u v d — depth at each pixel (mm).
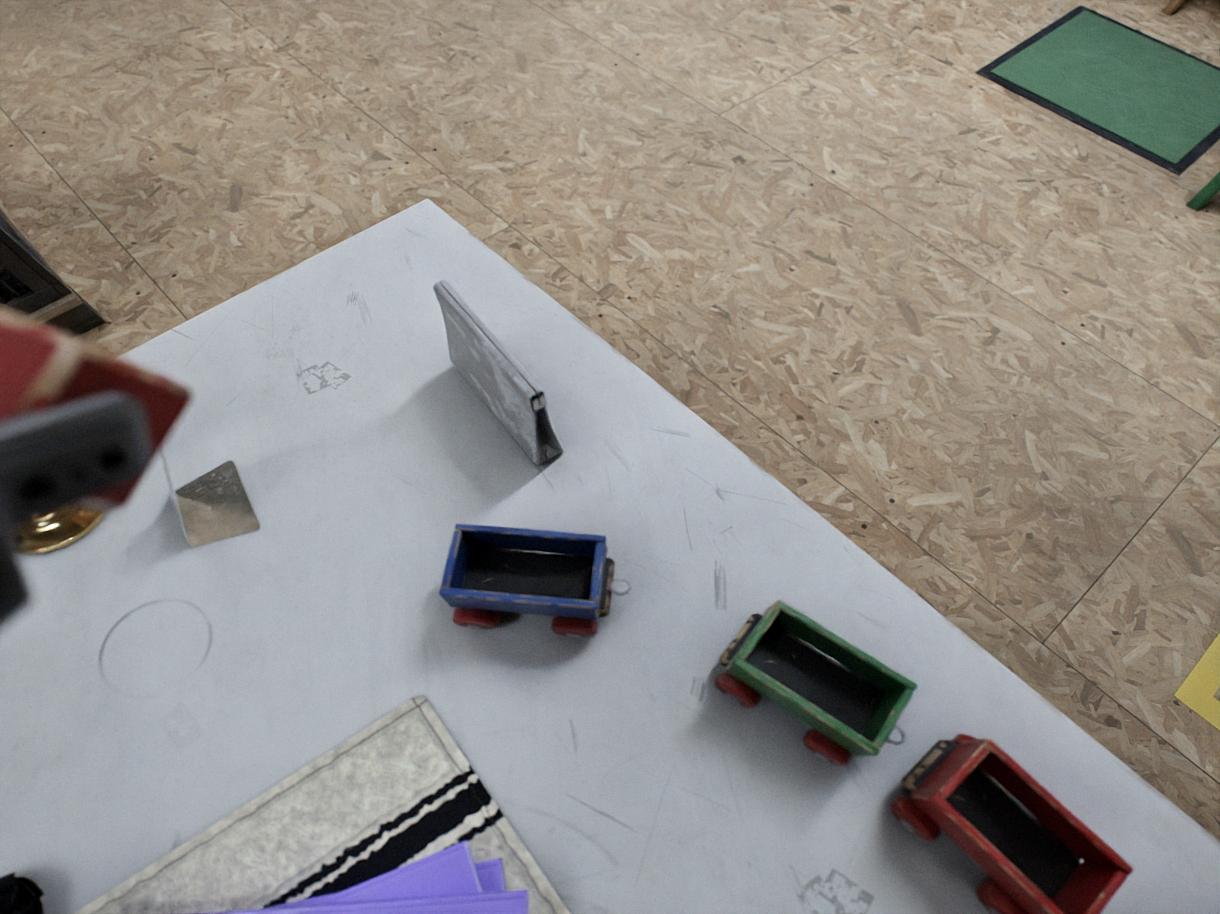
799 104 1584
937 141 1536
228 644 422
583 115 1538
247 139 1467
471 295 561
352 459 486
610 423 507
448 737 398
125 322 1221
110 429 147
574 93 1576
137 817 375
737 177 1454
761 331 1255
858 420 1170
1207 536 1086
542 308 557
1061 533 1081
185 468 478
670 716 410
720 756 401
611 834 379
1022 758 405
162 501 466
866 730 380
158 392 167
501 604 393
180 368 518
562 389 520
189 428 494
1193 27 1812
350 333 539
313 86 1561
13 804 375
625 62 1641
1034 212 1435
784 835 382
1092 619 1015
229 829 372
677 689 418
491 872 358
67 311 1157
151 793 381
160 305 1242
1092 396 1211
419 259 579
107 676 410
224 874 362
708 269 1324
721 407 1173
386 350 532
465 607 409
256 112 1511
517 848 372
